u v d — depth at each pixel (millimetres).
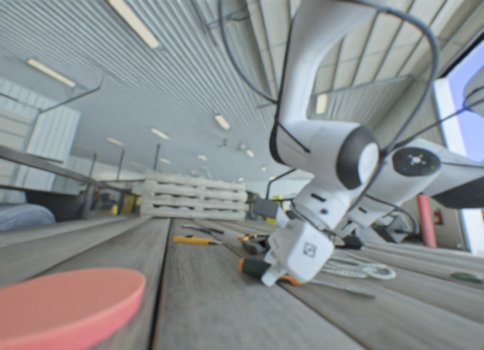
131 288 193
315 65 258
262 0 3474
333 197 277
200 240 561
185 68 5622
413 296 268
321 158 238
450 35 3791
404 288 298
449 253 672
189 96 7031
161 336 152
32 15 4279
